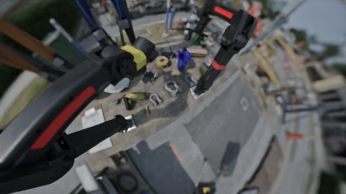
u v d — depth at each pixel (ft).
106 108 1.457
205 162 3.131
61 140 0.283
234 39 0.516
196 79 1.784
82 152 0.371
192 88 1.650
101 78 0.331
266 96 4.726
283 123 3.609
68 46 2.562
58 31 1.941
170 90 1.565
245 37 0.495
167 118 1.469
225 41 0.611
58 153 0.202
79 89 0.240
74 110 0.249
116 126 0.808
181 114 1.505
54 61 0.680
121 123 0.908
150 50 0.588
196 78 1.793
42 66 0.682
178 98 1.609
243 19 0.367
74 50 3.028
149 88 1.650
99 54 0.352
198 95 1.572
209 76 1.065
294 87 2.278
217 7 0.588
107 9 8.487
